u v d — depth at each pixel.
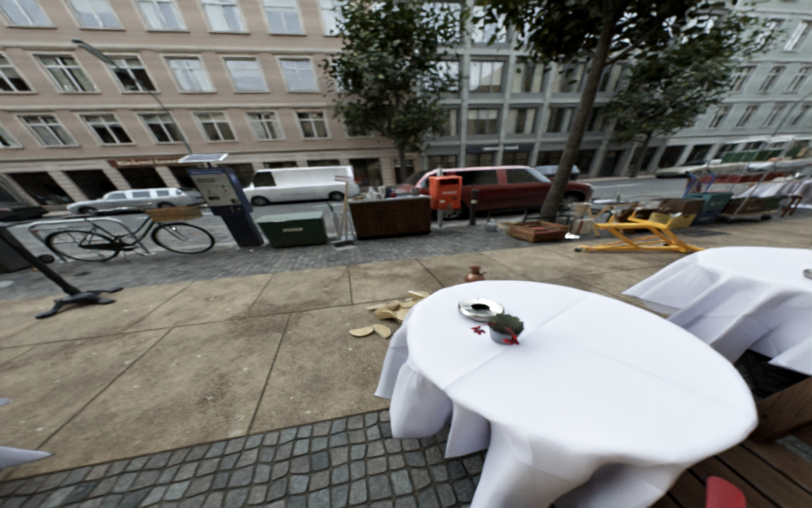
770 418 0.499
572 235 3.280
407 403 0.544
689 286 0.990
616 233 2.458
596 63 2.791
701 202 3.200
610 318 0.625
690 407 0.385
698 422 0.362
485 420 0.475
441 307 0.720
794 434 0.479
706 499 0.431
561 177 3.577
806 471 0.465
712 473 0.470
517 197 4.889
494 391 0.432
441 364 0.500
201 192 3.084
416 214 3.598
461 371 0.480
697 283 0.967
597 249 2.603
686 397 0.403
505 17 3.066
